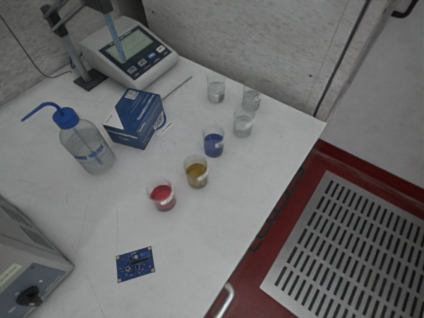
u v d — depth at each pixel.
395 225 1.393
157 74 0.731
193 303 0.431
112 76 0.727
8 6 0.606
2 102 0.697
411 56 0.998
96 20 0.797
